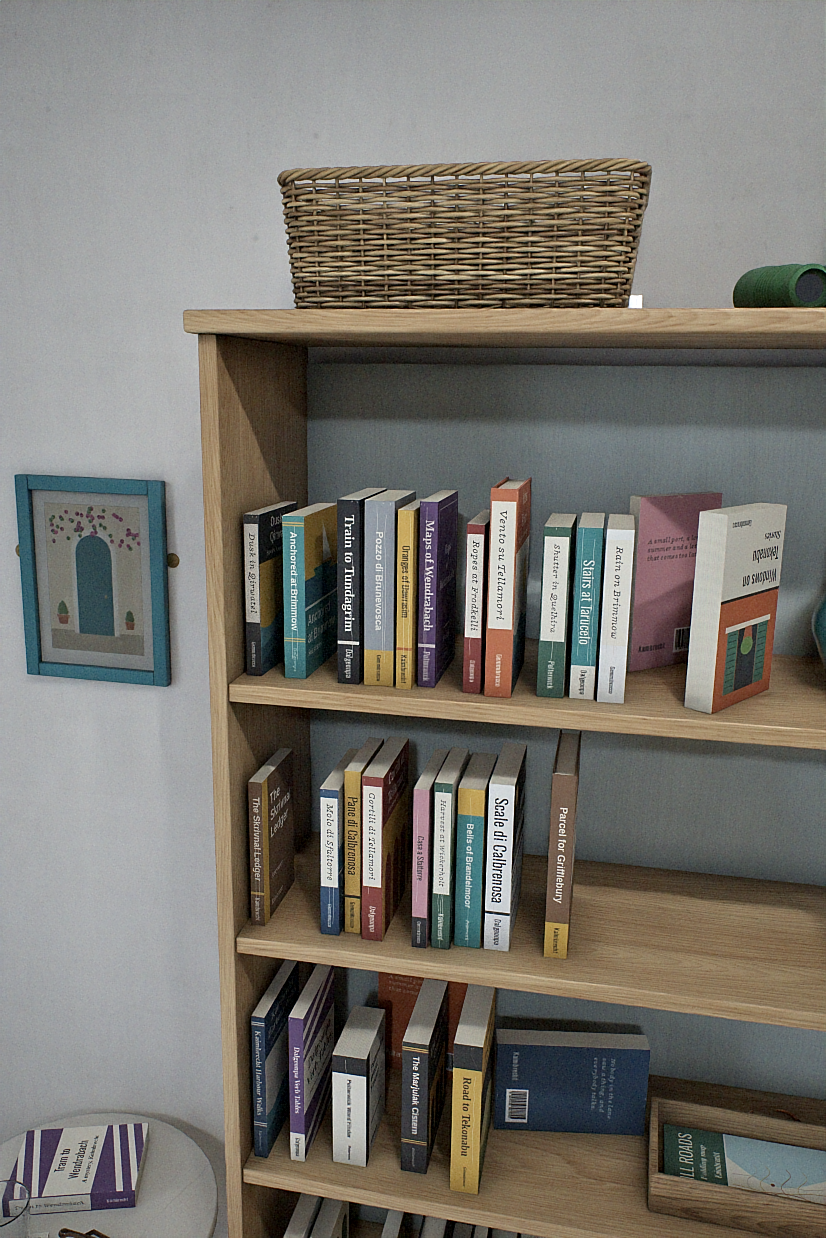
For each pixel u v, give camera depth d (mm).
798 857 1246
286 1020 1237
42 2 1230
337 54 1172
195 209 1247
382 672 1040
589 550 975
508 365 1189
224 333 958
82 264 1293
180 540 1350
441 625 1058
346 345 1185
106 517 1357
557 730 1276
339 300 957
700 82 1099
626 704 994
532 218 894
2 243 1310
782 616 1186
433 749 1317
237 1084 1150
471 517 1239
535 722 983
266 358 1100
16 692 1457
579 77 1123
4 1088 1628
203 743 1411
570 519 1029
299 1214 1286
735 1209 1099
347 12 1159
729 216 1122
